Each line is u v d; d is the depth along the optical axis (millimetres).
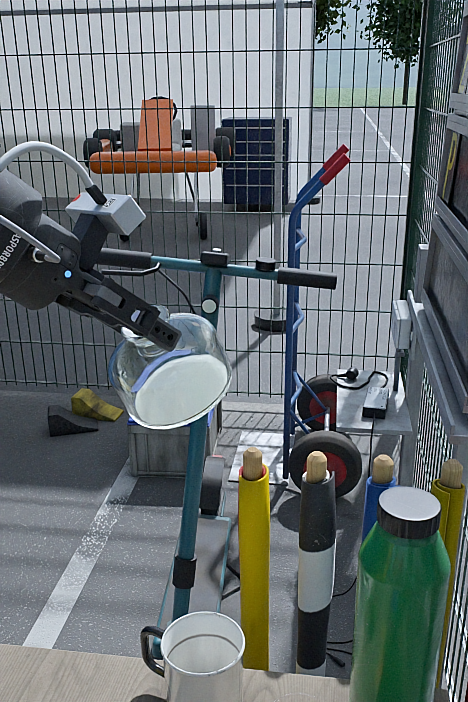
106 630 1833
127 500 2404
